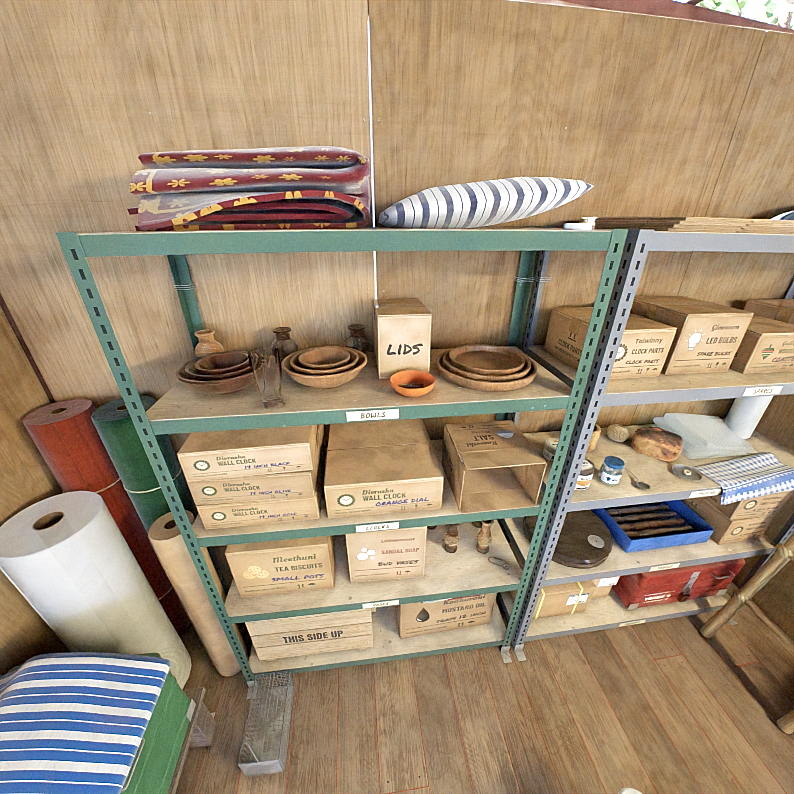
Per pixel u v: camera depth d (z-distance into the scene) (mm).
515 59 956
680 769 1237
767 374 1112
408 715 1398
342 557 1477
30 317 1111
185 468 956
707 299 1386
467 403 938
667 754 1276
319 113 962
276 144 983
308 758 1279
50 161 933
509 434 1222
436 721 1380
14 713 789
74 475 1161
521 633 1553
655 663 1557
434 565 1442
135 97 895
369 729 1358
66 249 656
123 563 1159
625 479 1287
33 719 786
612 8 947
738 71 1027
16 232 998
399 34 902
